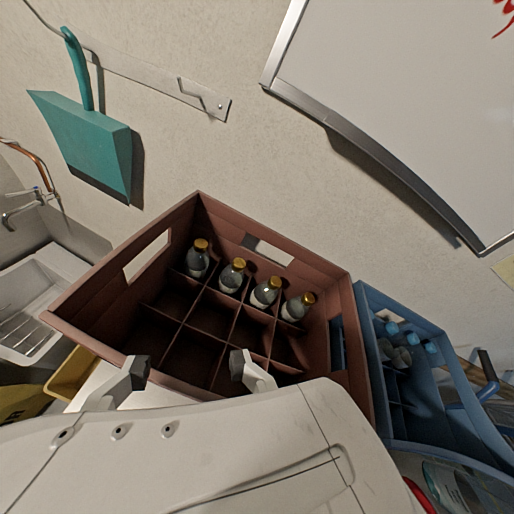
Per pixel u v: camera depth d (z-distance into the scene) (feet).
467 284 1.245
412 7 0.480
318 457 0.207
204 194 1.094
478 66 0.521
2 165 1.611
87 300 0.525
